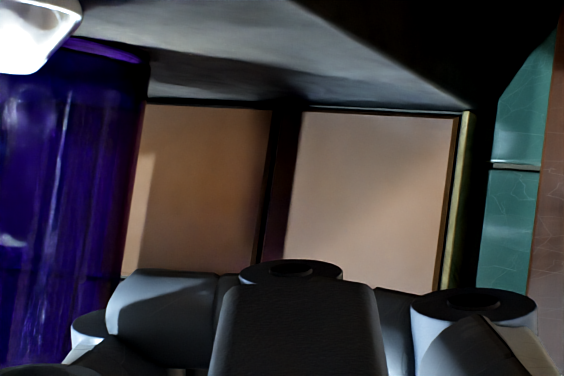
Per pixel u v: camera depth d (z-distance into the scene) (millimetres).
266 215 752
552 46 708
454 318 195
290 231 739
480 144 717
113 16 601
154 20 598
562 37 701
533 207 699
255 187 753
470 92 693
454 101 688
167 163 782
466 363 180
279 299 129
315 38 590
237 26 588
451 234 696
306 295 130
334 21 563
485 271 706
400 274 707
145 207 783
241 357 113
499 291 207
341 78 669
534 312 197
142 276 226
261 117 759
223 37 613
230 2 547
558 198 689
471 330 188
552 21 710
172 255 770
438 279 700
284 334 119
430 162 710
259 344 116
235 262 751
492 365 175
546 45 709
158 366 226
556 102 697
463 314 196
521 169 707
